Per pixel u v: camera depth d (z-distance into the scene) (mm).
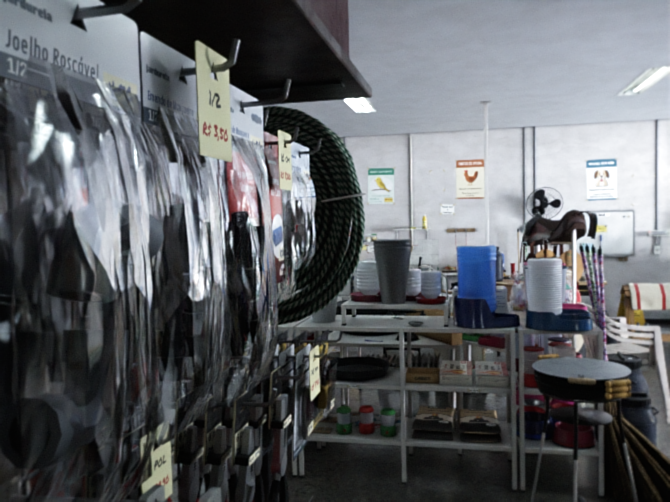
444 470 3920
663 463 3575
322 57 656
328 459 4145
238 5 495
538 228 5495
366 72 5637
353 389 5857
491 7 3992
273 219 641
